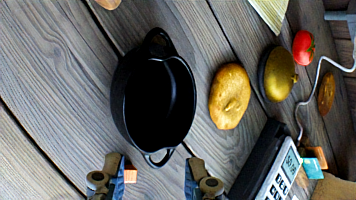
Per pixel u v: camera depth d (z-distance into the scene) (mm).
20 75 270
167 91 373
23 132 269
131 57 312
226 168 443
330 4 626
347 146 763
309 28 593
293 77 461
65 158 295
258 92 489
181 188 391
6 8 263
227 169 444
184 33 399
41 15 288
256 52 486
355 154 822
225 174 441
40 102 283
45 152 282
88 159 313
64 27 304
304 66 590
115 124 310
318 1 620
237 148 457
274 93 463
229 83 429
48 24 293
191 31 406
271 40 511
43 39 289
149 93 358
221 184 147
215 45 431
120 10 345
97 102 324
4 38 261
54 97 293
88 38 321
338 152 718
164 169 375
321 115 620
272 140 463
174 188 383
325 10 649
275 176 428
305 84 585
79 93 311
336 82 686
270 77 463
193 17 408
